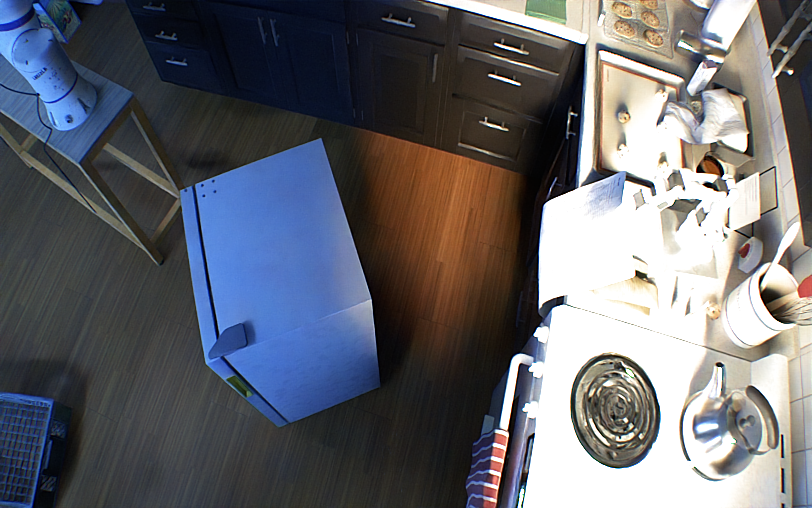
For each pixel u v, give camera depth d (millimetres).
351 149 2462
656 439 1036
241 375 1346
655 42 1517
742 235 1255
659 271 1205
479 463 1365
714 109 1322
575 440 1040
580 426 1070
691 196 990
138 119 1716
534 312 1641
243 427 1921
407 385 2004
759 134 1339
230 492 1819
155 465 1845
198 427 1914
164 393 1964
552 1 1599
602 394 1067
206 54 2222
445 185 2386
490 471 1159
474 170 2424
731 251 1233
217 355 1155
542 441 1045
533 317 1639
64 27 2772
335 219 1317
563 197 1334
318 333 1274
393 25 1794
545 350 1170
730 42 1523
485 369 2034
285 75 2193
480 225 2302
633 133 1377
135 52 2760
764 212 1154
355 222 2298
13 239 2241
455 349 2067
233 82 2334
